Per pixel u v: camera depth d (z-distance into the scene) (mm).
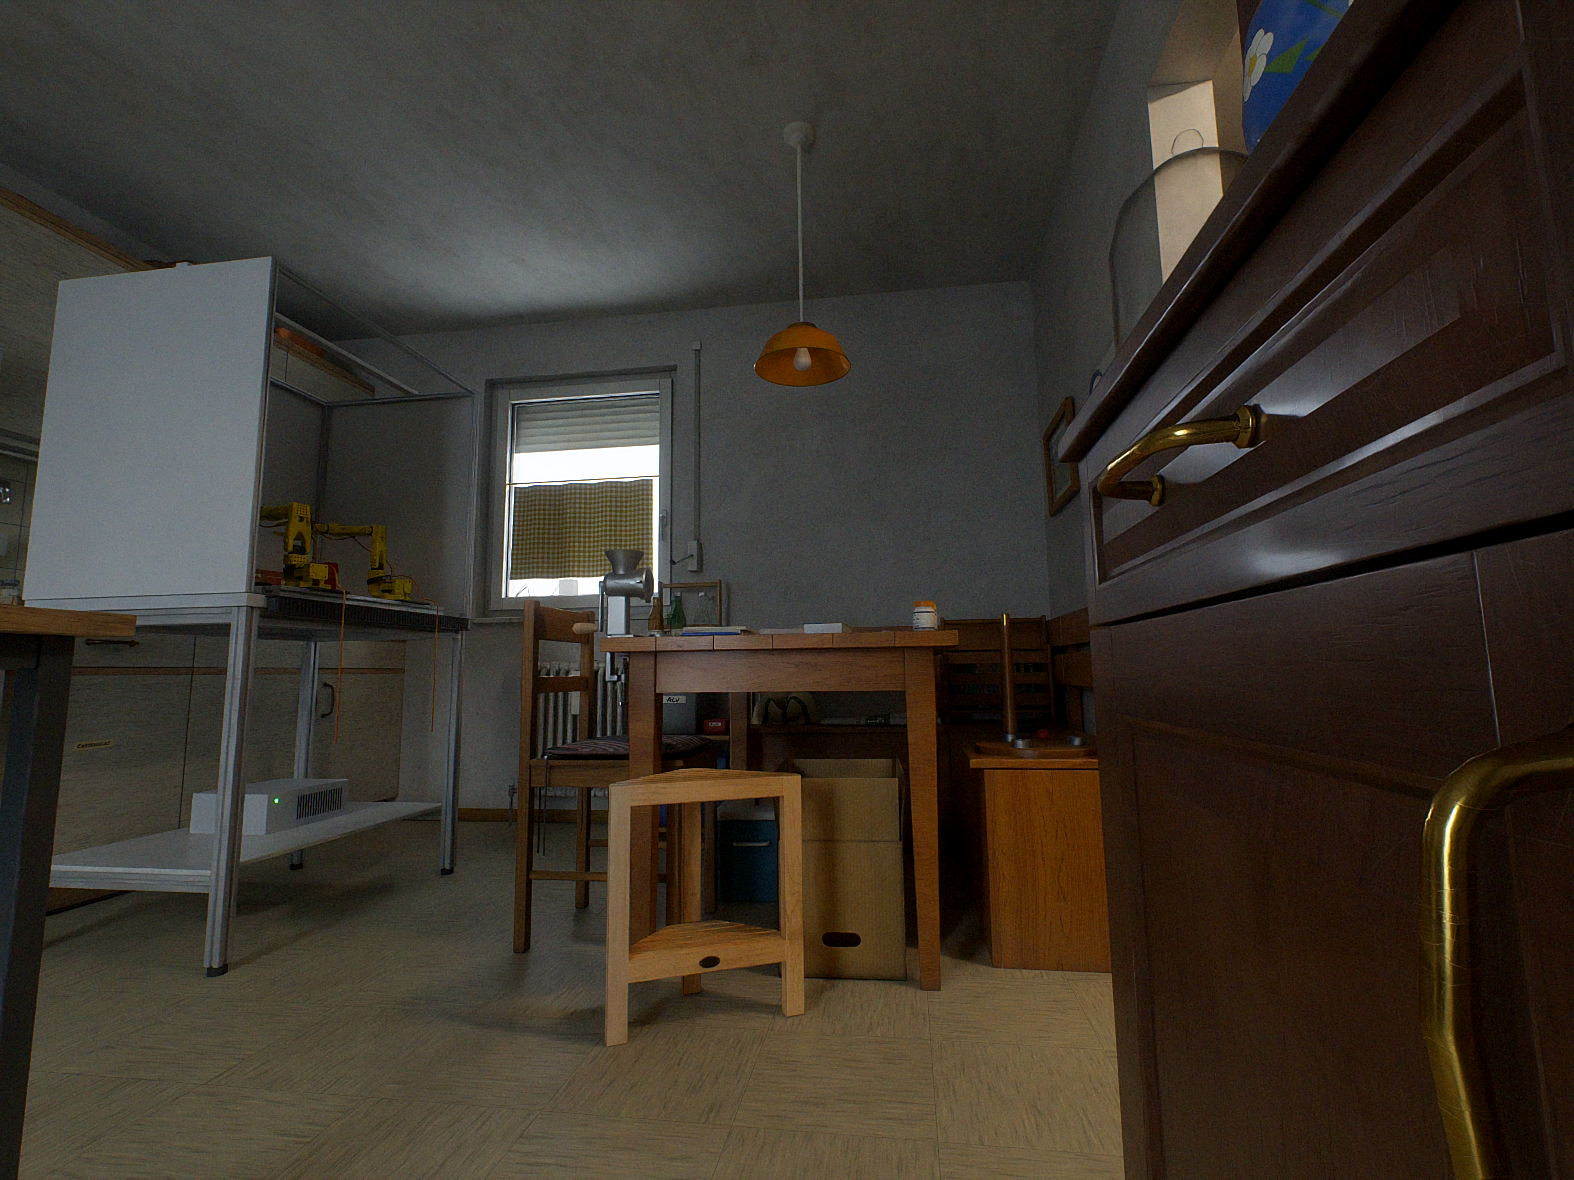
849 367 2345
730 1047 1337
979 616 3238
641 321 3655
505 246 3068
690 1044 1350
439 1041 1374
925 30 2061
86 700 2206
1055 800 1700
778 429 3481
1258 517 350
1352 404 278
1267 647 343
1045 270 3060
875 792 1655
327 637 2715
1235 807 390
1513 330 208
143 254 3005
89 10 1965
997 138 2484
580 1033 1397
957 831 2700
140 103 2283
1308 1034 320
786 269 3272
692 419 3552
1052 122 2414
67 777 2149
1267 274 332
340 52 2107
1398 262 252
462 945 1865
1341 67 248
